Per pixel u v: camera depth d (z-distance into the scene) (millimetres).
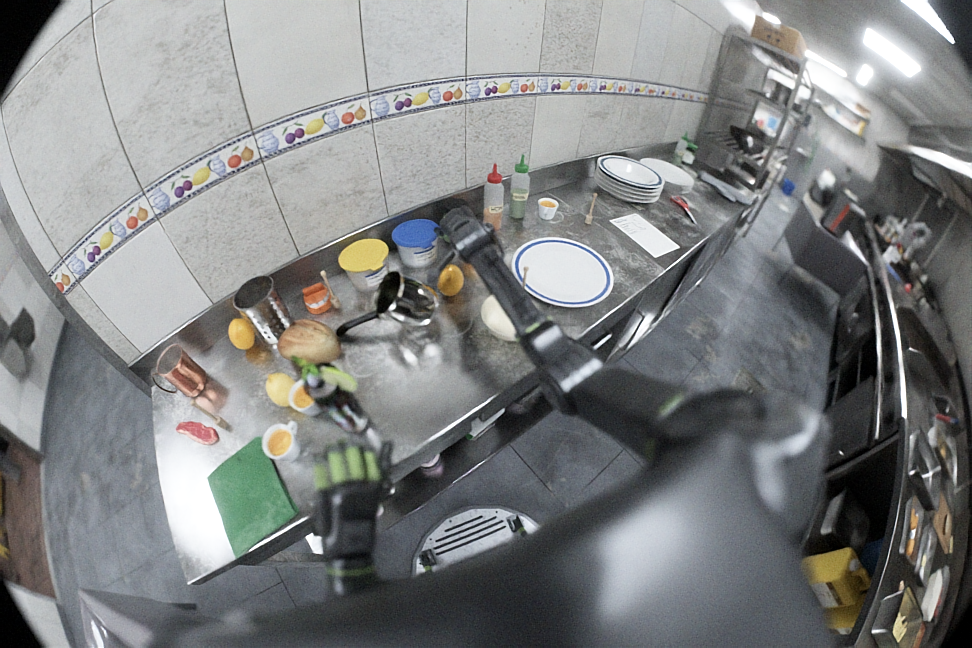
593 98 932
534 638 76
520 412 1325
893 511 395
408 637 74
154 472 1099
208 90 320
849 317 1632
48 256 199
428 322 664
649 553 93
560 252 870
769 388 1635
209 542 377
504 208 1009
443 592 87
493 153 876
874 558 555
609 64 845
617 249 909
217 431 513
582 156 1129
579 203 1062
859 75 1434
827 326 2035
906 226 1692
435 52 551
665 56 944
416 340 679
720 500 103
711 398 217
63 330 1518
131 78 183
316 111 500
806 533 845
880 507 694
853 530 753
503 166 936
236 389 576
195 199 438
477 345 678
